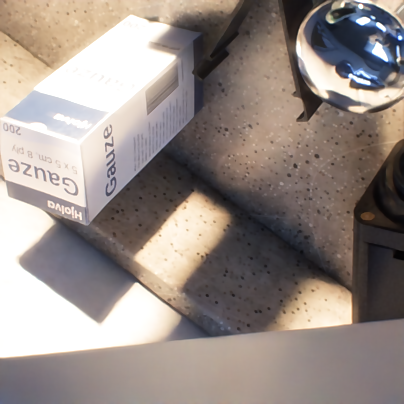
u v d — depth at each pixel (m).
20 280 0.528
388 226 0.441
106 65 0.508
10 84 0.593
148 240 0.557
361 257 0.456
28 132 0.460
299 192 0.572
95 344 0.521
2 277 0.525
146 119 0.503
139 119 0.496
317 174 0.557
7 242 0.541
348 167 0.542
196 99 0.557
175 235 0.567
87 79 0.495
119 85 0.492
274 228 0.600
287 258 0.592
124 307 0.544
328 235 0.580
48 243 0.552
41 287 0.530
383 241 0.444
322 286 0.588
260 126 0.558
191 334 0.550
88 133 0.457
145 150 0.514
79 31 0.588
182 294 0.543
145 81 0.493
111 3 0.562
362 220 0.446
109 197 0.493
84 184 0.462
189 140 0.594
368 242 0.449
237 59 0.538
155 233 0.562
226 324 0.540
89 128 0.459
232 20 0.484
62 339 0.514
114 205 0.564
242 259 0.576
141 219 0.565
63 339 0.515
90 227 0.550
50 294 0.530
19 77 0.600
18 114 0.469
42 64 0.616
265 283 0.571
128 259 0.549
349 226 0.567
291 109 0.539
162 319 0.549
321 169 0.553
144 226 0.562
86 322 0.527
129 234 0.554
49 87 0.489
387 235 0.440
